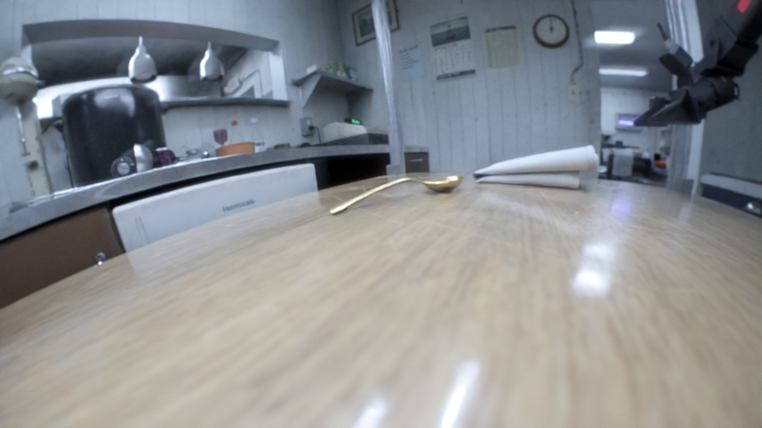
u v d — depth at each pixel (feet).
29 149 0.943
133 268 0.582
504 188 1.089
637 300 0.187
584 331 0.179
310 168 2.198
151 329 0.274
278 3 3.184
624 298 0.199
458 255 0.402
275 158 1.931
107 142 1.257
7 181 0.942
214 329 0.273
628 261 0.271
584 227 0.448
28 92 0.705
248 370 0.206
